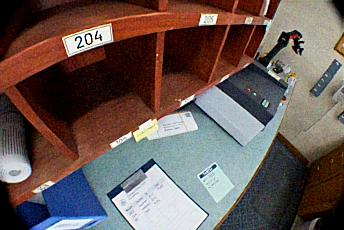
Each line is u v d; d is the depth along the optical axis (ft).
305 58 3.647
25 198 0.398
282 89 1.946
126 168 1.622
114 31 0.344
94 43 0.323
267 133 2.274
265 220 3.483
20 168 0.388
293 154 5.393
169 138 1.991
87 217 0.778
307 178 4.453
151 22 0.405
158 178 1.589
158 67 0.596
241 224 3.442
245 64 1.481
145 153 1.794
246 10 0.980
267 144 2.114
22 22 0.333
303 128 4.684
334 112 3.329
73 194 0.832
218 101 2.013
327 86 3.310
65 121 0.661
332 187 2.506
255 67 2.225
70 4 0.561
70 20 0.320
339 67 2.696
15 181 0.378
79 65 1.030
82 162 0.605
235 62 1.342
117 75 1.029
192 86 1.051
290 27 3.578
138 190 1.459
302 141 4.889
